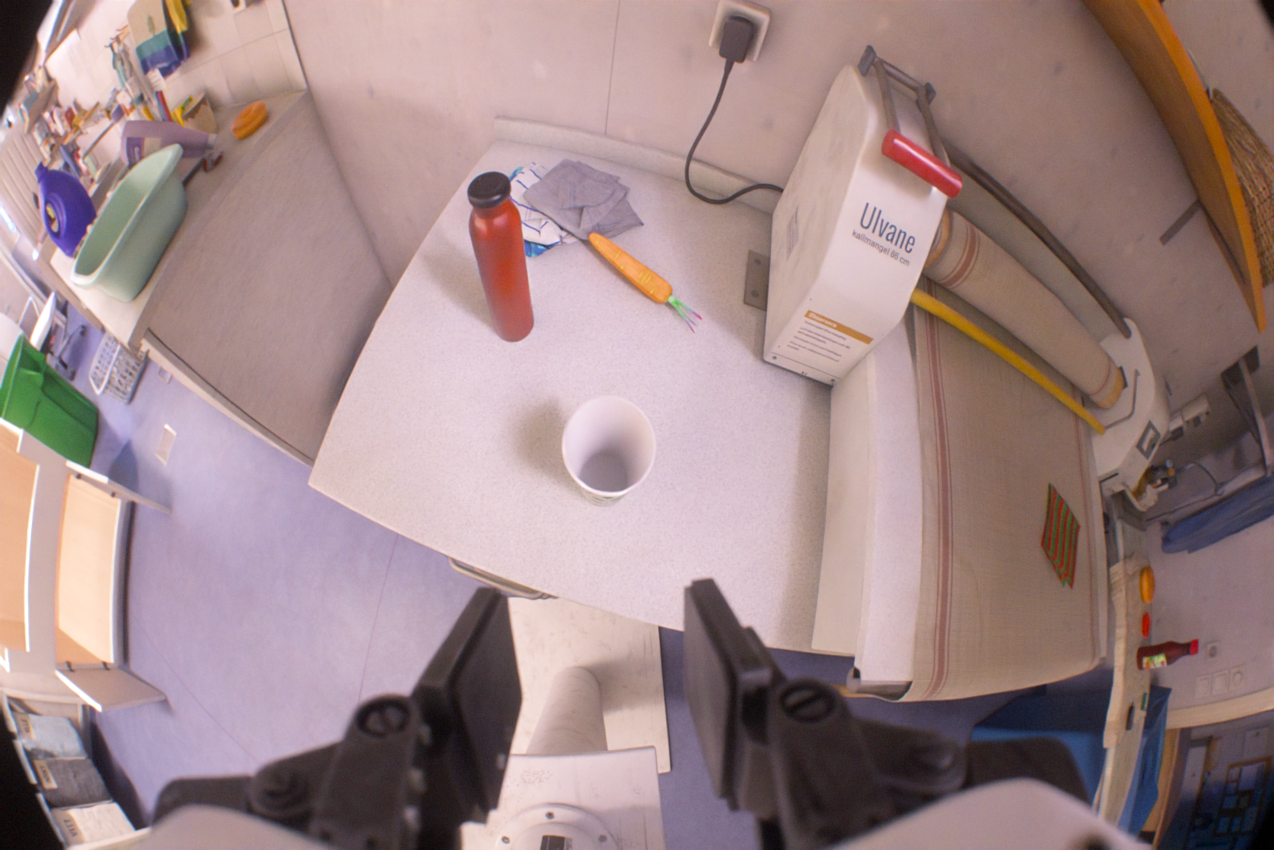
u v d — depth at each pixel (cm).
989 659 31.6
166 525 77.7
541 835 24.5
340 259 82.2
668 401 48.2
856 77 33.6
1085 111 26.0
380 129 60.9
